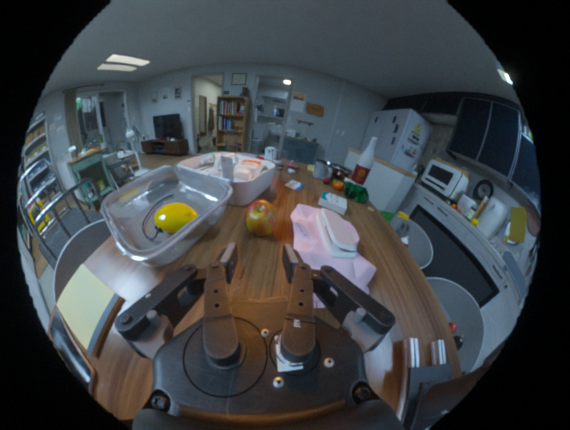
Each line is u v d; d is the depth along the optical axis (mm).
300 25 797
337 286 69
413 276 219
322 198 410
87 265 96
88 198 715
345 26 641
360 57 1096
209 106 3526
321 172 632
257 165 412
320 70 1879
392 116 1615
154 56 1065
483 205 451
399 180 838
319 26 754
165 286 52
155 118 2411
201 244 224
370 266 179
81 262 168
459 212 699
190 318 122
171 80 2029
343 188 567
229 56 1662
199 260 196
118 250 152
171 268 169
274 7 549
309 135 2763
